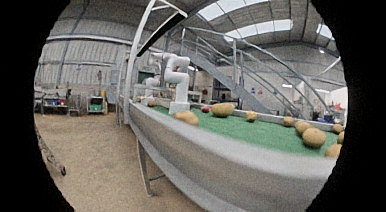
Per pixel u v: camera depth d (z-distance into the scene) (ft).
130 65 1.829
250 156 0.325
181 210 1.518
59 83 4.083
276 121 1.565
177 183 0.709
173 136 0.638
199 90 16.950
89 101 8.476
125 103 1.870
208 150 0.430
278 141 0.726
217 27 16.302
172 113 1.956
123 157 3.394
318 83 7.612
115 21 8.434
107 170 2.206
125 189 1.771
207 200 0.514
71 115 5.244
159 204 1.621
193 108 3.347
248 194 0.369
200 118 1.819
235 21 13.349
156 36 4.018
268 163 0.249
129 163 3.142
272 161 0.253
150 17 12.630
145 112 1.082
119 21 9.016
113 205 0.959
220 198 0.510
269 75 10.589
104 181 1.638
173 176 0.802
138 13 10.745
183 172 0.840
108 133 5.165
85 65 7.276
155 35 3.916
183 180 0.759
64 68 4.434
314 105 8.863
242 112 2.200
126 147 4.291
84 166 1.634
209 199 0.524
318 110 7.813
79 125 4.371
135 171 2.794
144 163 1.793
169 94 18.333
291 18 5.552
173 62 2.297
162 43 15.761
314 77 8.448
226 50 25.640
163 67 16.611
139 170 2.922
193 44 21.539
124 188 1.793
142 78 14.628
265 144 0.712
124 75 12.005
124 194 1.557
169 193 2.138
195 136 0.550
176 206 1.649
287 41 12.274
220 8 10.423
